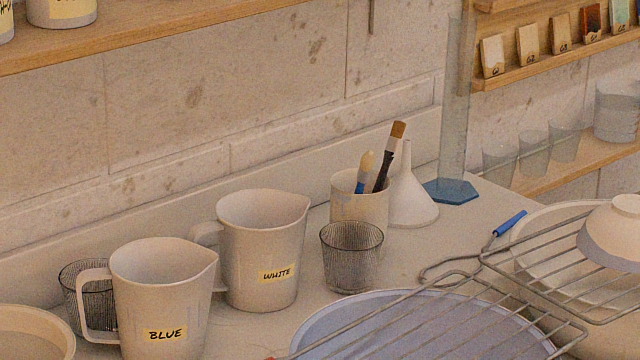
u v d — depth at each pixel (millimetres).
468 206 2029
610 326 1541
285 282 1705
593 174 2610
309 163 1967
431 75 2141
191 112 1793
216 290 1710
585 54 2329
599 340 1561
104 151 1712
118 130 1713
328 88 1972
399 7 2021
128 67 1689
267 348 1636
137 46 1687
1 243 1644
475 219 1988
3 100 1573
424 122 2131
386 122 2078
